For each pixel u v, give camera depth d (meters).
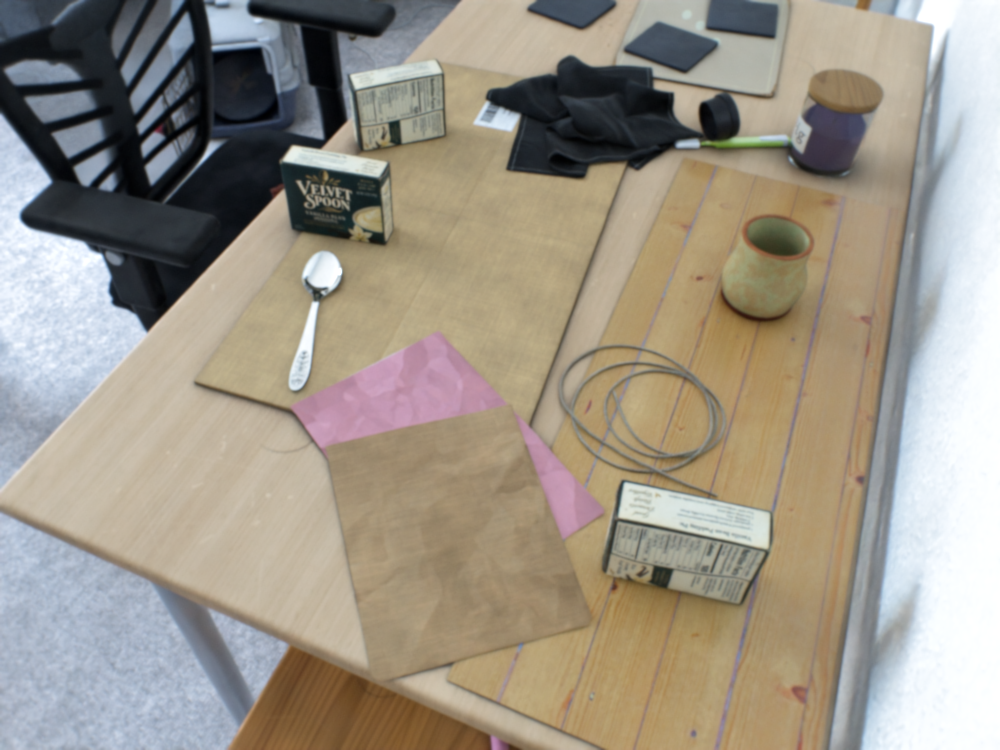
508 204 0.973
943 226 0.877
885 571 0.676
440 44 1.223
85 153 1.260
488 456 0.737
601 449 0.750
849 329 0.849
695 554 0.611
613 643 0.633
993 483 0.508
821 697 0.607
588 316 0.862
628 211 0.974
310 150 0.889
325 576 0.670
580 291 0.886
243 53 2.595
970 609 0.480
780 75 1.174
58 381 1.763
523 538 0.688
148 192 1.444
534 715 0.598
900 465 0.738
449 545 0.685
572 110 1.025
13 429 1.682
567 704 0.603
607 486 0.725
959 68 1.078
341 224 0.913
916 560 0.607
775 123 1.095
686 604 0.654
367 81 0.983
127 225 1.044
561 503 0.712
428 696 0.610
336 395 0.783
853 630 0.713
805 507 0.712
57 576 1.471
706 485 0.726
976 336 0.639
